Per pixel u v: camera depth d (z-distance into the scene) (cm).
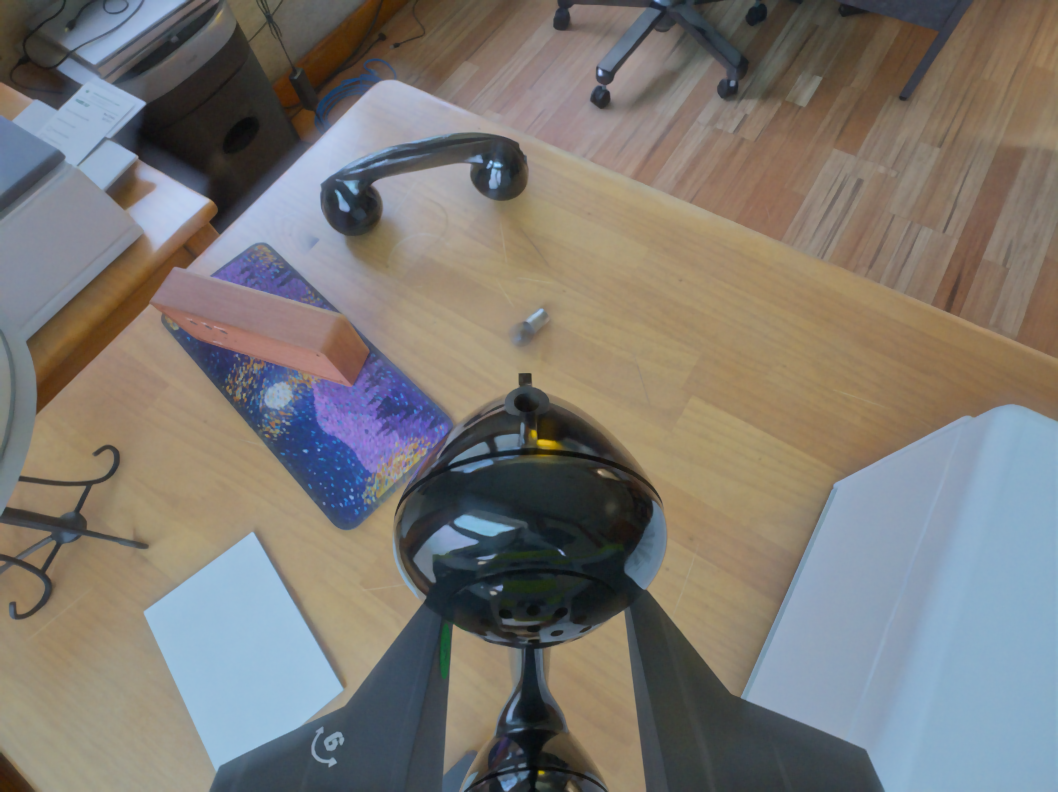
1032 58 166.4
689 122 164.2
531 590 10.5
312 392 51.8
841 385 49.3
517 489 10.3
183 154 127.6
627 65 175.8
